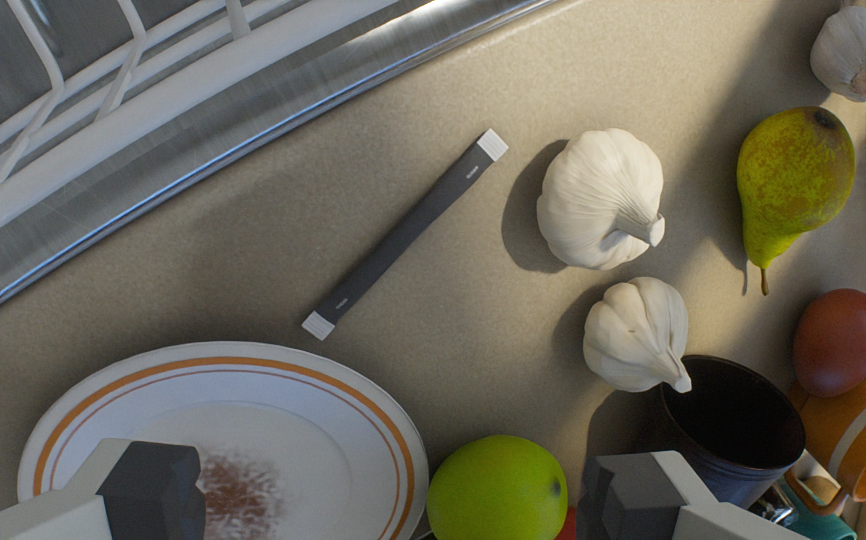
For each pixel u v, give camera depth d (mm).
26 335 220
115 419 240
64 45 185
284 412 272
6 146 191
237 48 93
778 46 276
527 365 313
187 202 221
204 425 261
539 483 277
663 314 279
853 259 375
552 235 249
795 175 252
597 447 365
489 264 278
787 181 254
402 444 289
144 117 92
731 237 323
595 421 352
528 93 246
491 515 269
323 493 303
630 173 234
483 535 270
